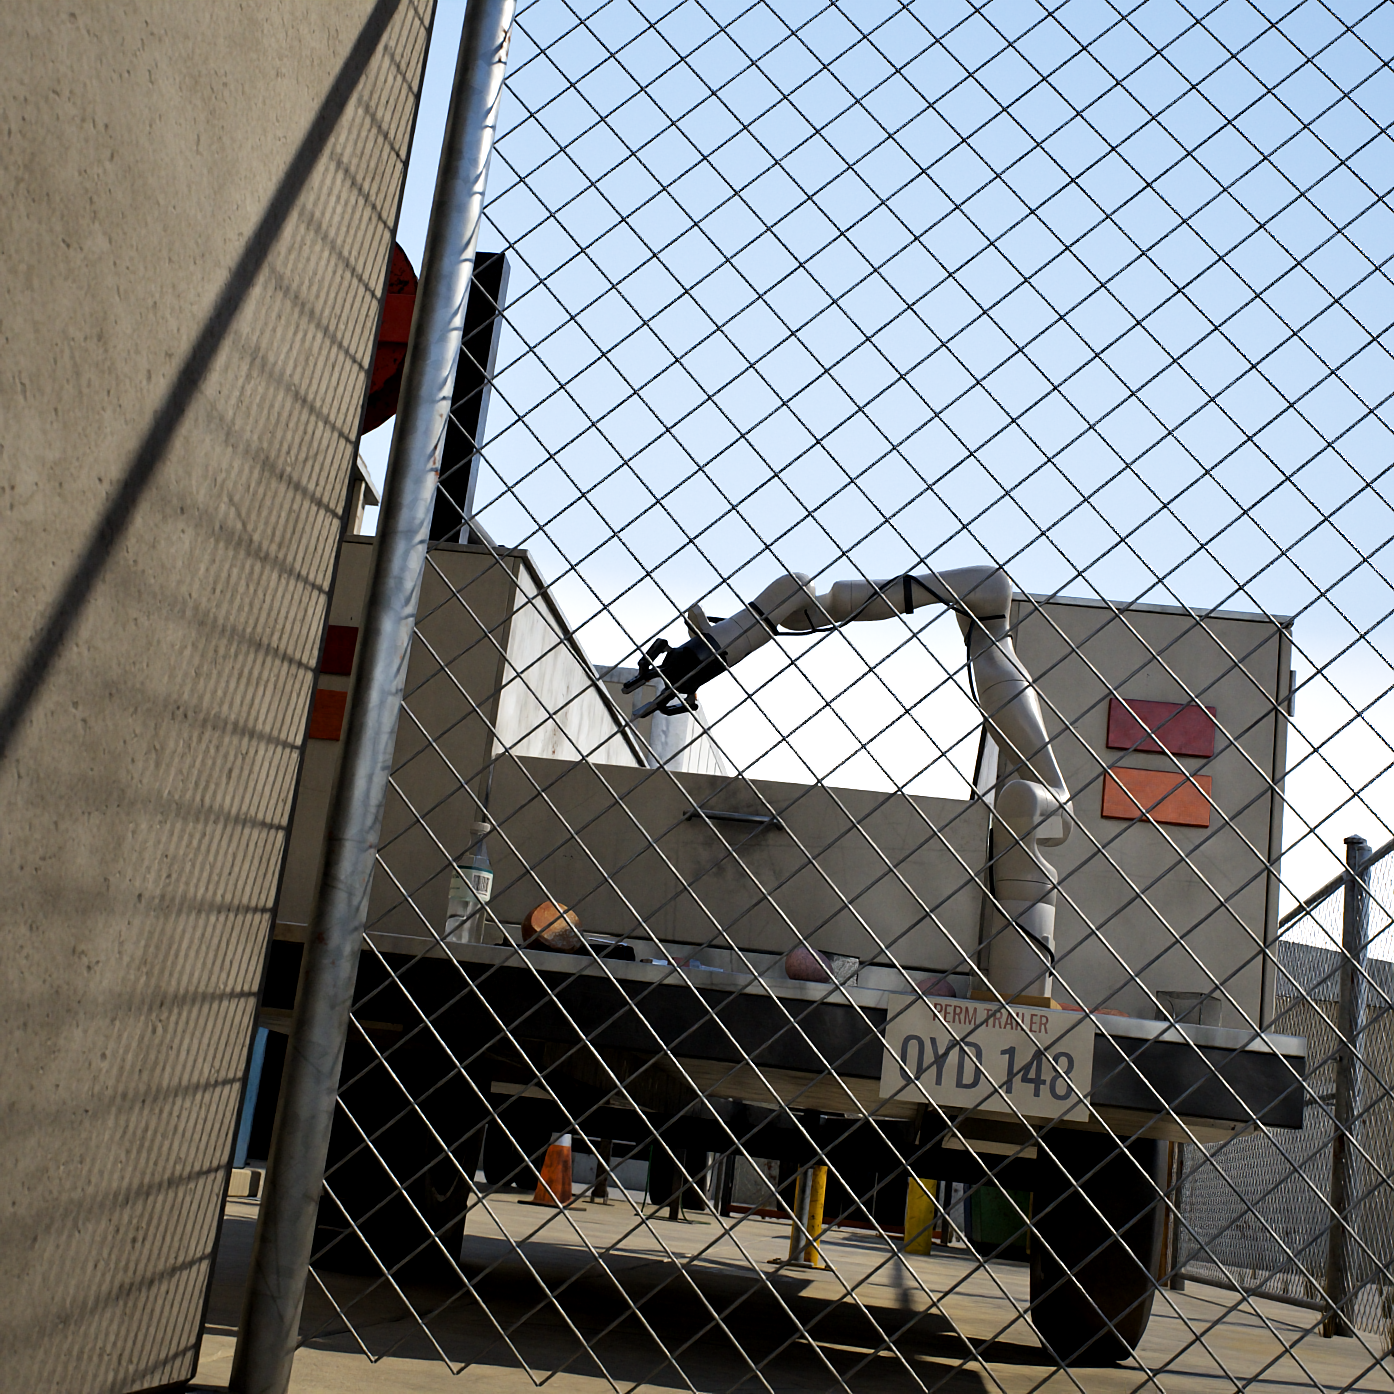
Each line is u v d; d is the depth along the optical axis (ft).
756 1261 24.515
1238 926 10.618
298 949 9.739
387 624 6.893
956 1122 6.441
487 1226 24.841
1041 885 9.630
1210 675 10.988
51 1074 4.977
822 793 11.040
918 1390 9.431
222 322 5.635
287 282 6.131
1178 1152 39.038
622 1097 16.246
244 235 5.740
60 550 4.754
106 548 5.009
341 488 6.853
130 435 5.089
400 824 11.215
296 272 6.203
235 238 5.674
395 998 9.629
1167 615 11.101
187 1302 6.096
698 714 51.285
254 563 6.074
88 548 4.906
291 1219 6.395
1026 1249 45.872
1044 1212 6.341
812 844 10.970
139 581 5.231
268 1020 11.449
